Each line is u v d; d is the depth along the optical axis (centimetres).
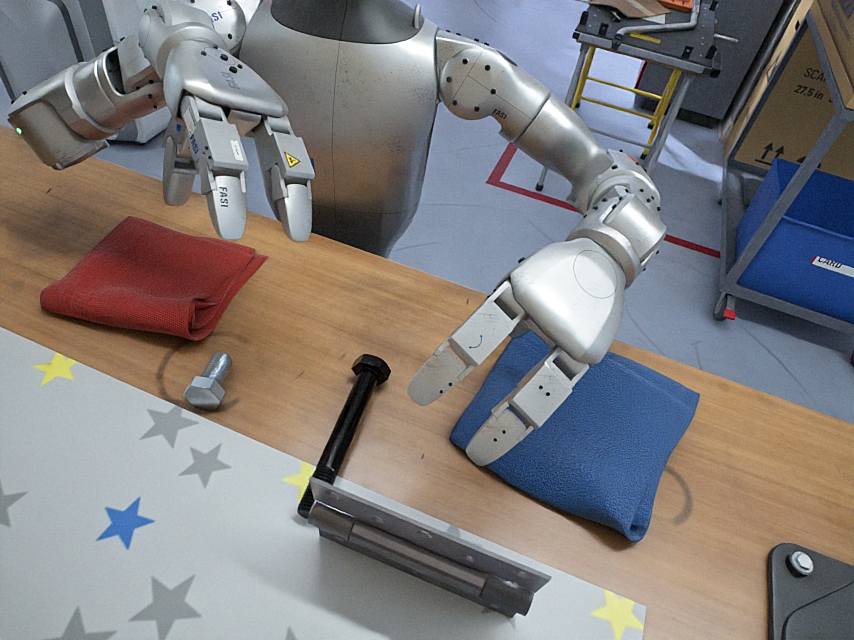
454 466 47.0
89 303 51.3
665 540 44.6
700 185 258.7
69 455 43.6
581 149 58.9
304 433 47.6
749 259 176.8
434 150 252.9
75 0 187.5
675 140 285.6
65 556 38.6
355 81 55.0
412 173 62.9
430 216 220.0
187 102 37.7
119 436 45.2
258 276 59.3
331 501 35.5
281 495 43.4
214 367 48.5
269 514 42.3
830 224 199.1
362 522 36.4
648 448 48.0
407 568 39.8
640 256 41.7
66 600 36.8
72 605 36.7
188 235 61.4
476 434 37.5
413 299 59.6
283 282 59.2
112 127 51.3
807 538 46.0
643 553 43.7
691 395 54.4
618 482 44.8
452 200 228.7
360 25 53.7
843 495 49.1
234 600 38.1
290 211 41.2
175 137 45.0
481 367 54.4
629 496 44.1
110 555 39.1
